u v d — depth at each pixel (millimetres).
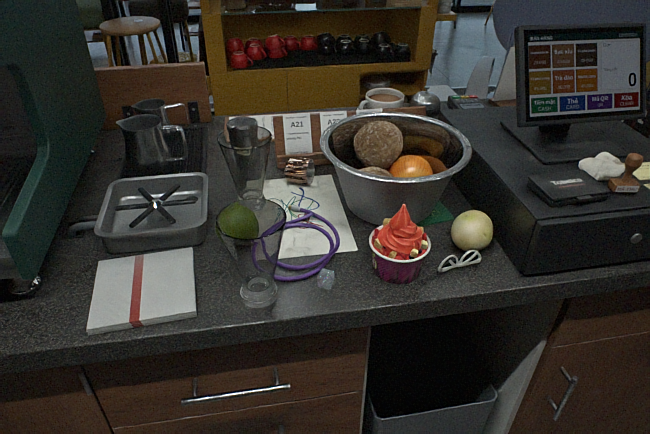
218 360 762
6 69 719
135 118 975
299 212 914
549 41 819
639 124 1078
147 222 875
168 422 832
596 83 842
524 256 762
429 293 745
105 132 1181
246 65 2369
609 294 849
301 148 1052
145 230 792
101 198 948
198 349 739
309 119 1042
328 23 2831
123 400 777
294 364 801
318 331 727
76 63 934
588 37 830
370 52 2553
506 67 1260
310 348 785
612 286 796
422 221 890
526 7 1700
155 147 951
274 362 789
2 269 663
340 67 2438
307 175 1008
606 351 957
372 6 2820
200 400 744
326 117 1047
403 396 1592
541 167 841
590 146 890
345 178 834
